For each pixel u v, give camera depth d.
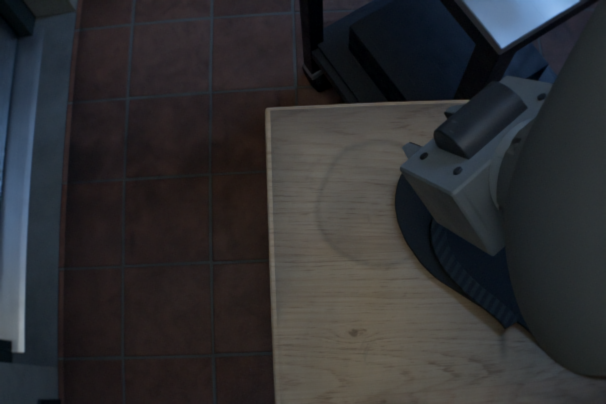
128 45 1.666
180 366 1.487
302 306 0.597
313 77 1.563
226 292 1.527
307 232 0.612
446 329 0.594
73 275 1.526
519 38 0.720
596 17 0.233
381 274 0.605
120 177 1.586
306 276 0.603
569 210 0.232
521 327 0.596
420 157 0.454
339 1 1.703
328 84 1.649
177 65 1.655
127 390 1.472
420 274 0.605
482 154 0.411
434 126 0.638
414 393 0.581
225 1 1.699
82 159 1.591
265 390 1.479
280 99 1.638
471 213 0.406
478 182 0.402
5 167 1.580
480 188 0.403
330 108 0.640
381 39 1.326
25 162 1.585
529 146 0.265
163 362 1.488
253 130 1.618
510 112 0.419
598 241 0.223
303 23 1.357
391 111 0.640
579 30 1.702
